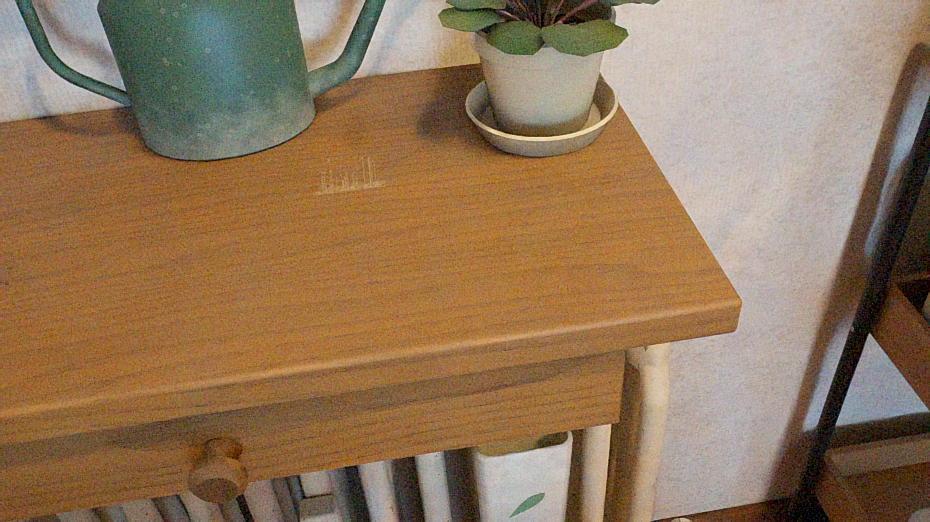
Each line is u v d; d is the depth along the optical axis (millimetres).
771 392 1140
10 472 502
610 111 628
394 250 546
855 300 1045
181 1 570
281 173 627
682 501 1283
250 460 529
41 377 475
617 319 484
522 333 480
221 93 611
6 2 660
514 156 626
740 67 802
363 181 612
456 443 550
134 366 477
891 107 860
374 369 477
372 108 697
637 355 827
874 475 1209
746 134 854
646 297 496
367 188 604
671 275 510
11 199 622
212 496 495
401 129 667
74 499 527
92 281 540
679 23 762
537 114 610
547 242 543
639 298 496
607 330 486
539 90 593
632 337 493
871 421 1222
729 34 777
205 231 575
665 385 827
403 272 528
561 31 555
